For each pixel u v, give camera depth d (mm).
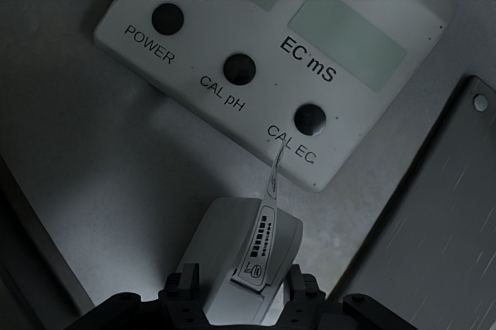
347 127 370
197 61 359
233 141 403
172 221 392
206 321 208
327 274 414
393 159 427
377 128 425
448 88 439
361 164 422
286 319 210
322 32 354
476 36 447
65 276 374
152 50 357
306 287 268
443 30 355
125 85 389
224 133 389
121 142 387
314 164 376
